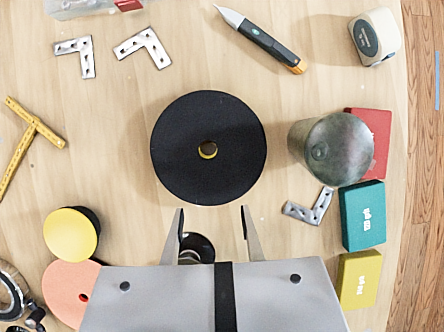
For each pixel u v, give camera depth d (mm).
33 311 408
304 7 366
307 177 407
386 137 375
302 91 386
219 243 421
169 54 373
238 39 372
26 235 412
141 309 134
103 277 152
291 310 130
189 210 411
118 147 392
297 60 356
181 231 227
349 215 393
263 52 376
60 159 393
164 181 371
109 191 403
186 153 366
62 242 362
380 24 309
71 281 405
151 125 389
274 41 354
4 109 377
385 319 460
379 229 399
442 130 1276
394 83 387
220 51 374
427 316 1481
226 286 144
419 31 1187
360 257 409
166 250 199
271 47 355
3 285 428
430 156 1297
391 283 446
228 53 375
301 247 426
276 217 416
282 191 410
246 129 362
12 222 408
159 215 411
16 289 403
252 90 384
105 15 360
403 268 1405
